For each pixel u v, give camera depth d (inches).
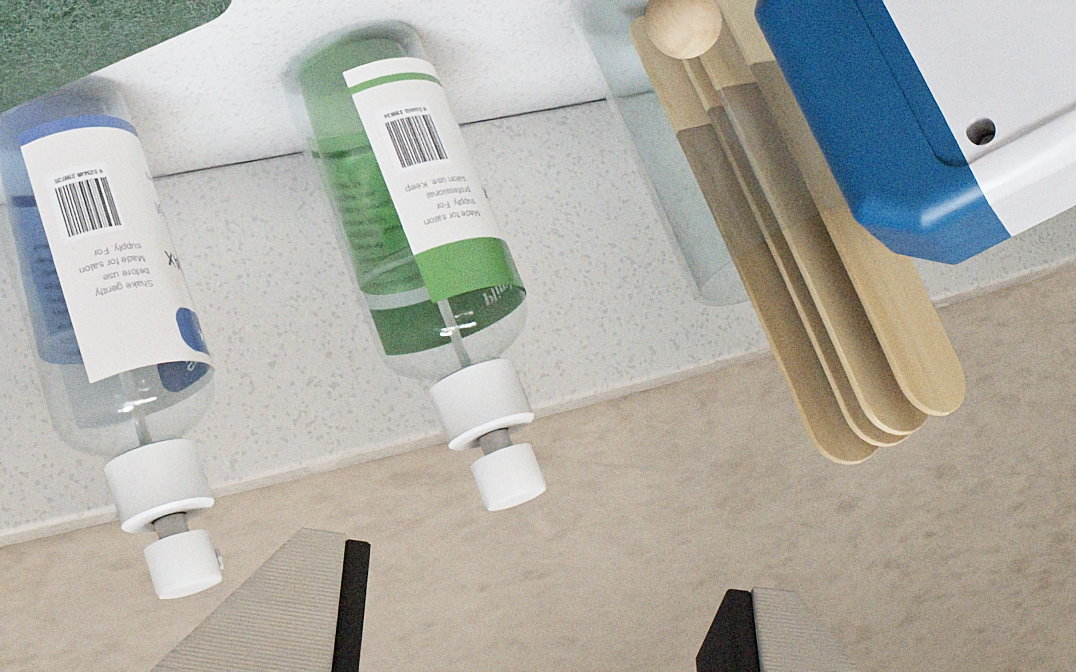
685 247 21.15
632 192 21.42
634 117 22.03
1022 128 9.05
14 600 18.16
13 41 13.90
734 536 20.01
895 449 21.03
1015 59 9.15
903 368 15.99
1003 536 20.66
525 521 19.66
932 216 9.30
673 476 20.29
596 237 20.98
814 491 20.52
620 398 20.70
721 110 18.44
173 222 20.02
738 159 18.15
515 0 18.71
